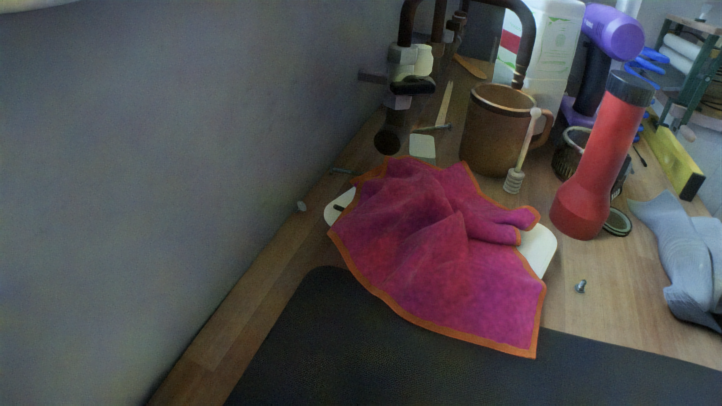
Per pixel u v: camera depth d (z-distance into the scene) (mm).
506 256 344
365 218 335
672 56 992
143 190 193
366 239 325
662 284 336
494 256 343
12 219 118
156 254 216
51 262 140
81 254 158
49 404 147
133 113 172
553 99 483
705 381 246
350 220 341
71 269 153
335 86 423
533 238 375
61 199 140
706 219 358
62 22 117
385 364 268
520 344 278
